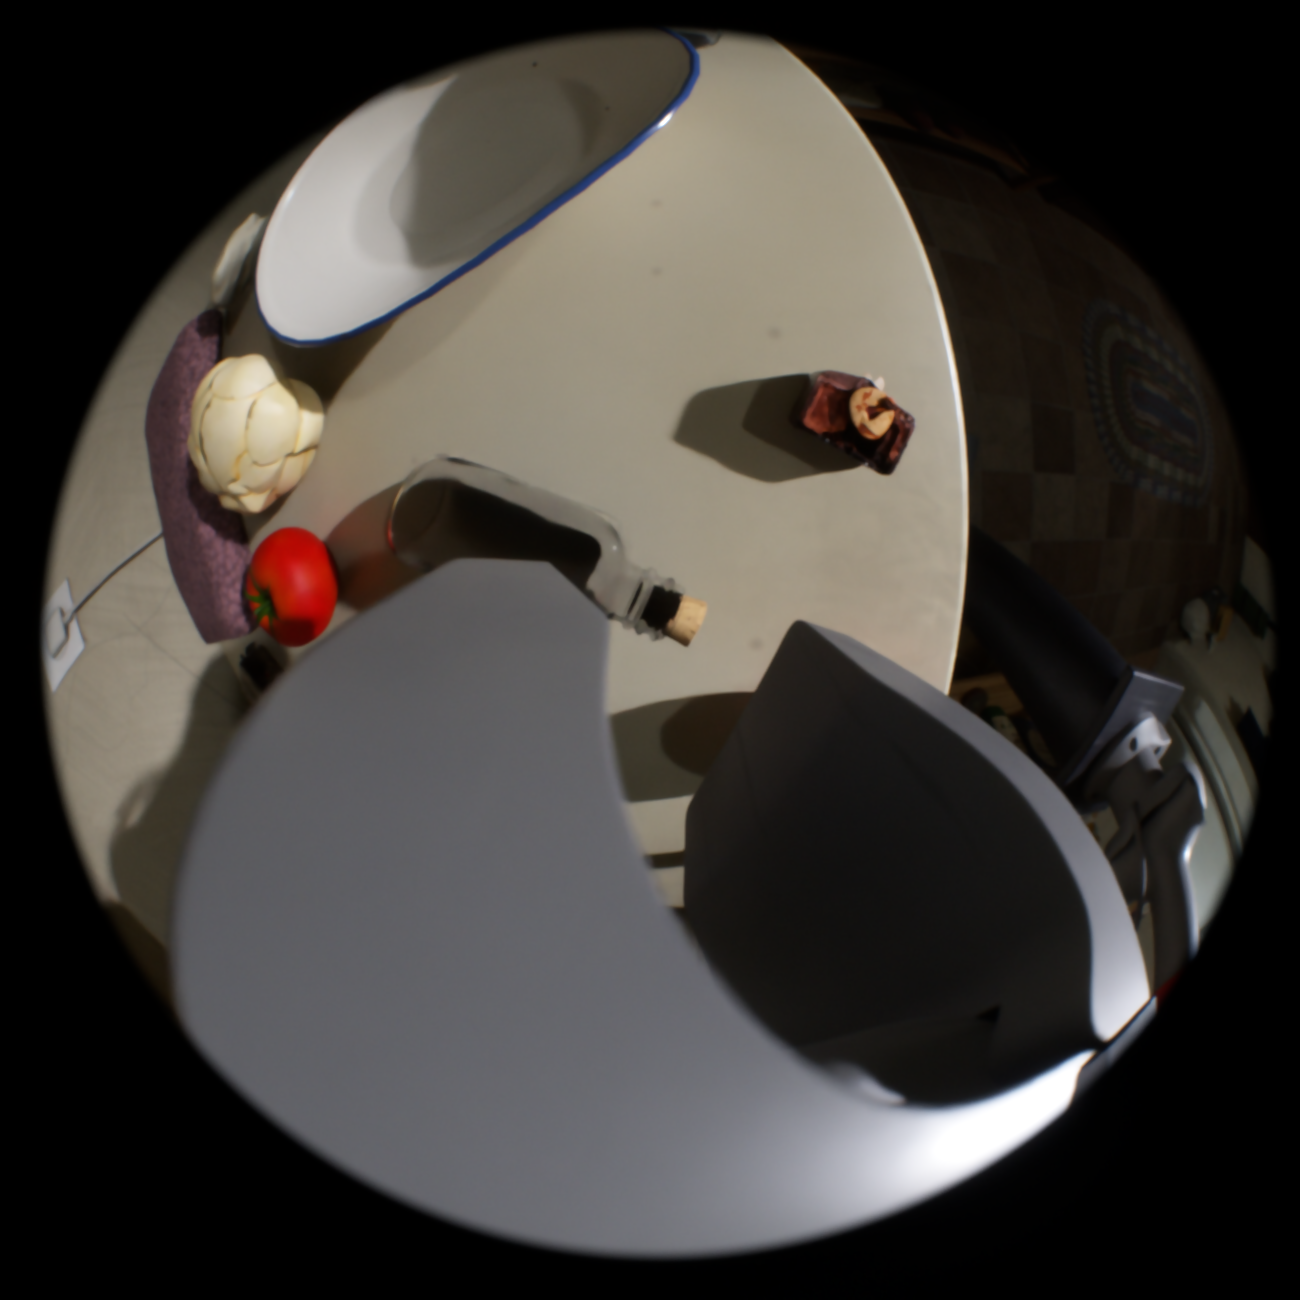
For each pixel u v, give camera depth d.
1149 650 0.832
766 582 0.143
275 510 0.151
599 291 0.095
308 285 0.062
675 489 0.130
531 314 0.101
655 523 0.137
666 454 0.124
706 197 0.071
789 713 0.069
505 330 0.104
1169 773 0.107
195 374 0.072
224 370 0.057
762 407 0.111
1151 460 0.480
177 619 0.214
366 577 0.165
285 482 0.113
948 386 0.093
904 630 0.143
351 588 0.170
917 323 0.084
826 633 0.069
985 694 0.750
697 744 0.188
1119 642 0.873
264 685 0.203
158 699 0.177
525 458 0.130
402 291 0.069
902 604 0.138
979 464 0.762
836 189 0.059
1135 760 0.151
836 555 0.133
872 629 0.145
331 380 0.112
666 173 0.065
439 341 0.106
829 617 0.146
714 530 0.135
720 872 0.076
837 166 0.052
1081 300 0.321
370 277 0.074
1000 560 0.397
